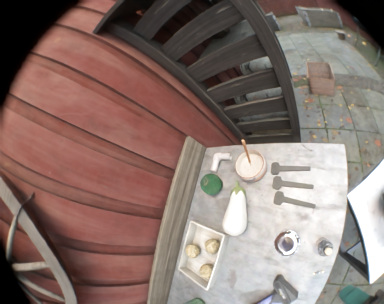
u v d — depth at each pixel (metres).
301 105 1.117
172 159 0.514
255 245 0.351
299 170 0.329
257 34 0.206
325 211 0.252
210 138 0.680
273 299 0.220
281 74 0.319
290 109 0.464
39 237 0.106
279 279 0.238
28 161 0.110
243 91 0.485
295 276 0.240
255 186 0.415
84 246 0.266
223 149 0.553
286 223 0.316
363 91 0.511
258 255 0.333
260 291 0.280
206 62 0.378
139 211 0.436
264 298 0.262
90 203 0.299
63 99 0.172
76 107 0.217
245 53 0.301
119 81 0.302
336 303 0.332
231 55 0.324
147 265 0.436
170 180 0.514
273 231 0.332
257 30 0.192
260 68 0.686
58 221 0.196
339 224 0.212
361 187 0.250
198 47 0.534
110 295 0.283
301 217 0.293
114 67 0.270
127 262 0.371
